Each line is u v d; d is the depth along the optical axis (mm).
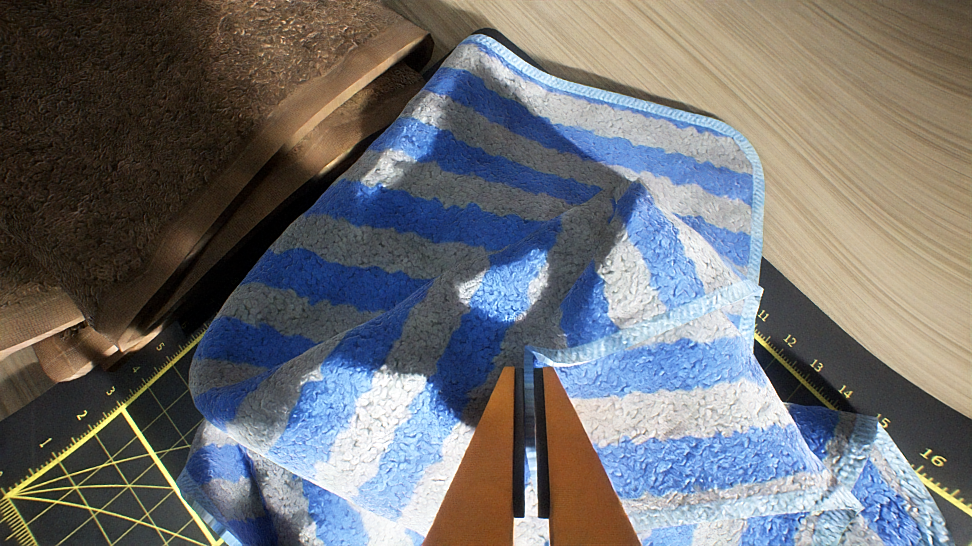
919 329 142
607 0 177
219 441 132
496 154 145
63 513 139
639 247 112
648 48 171
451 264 128
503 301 116
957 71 162
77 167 135
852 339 138
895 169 155
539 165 147
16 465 143
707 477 107
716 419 111
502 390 103
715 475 107
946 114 158
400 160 135
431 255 130
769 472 107
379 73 149
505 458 85
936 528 124
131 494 139
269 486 129
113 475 141
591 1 178
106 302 125
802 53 168
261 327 128
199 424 143
